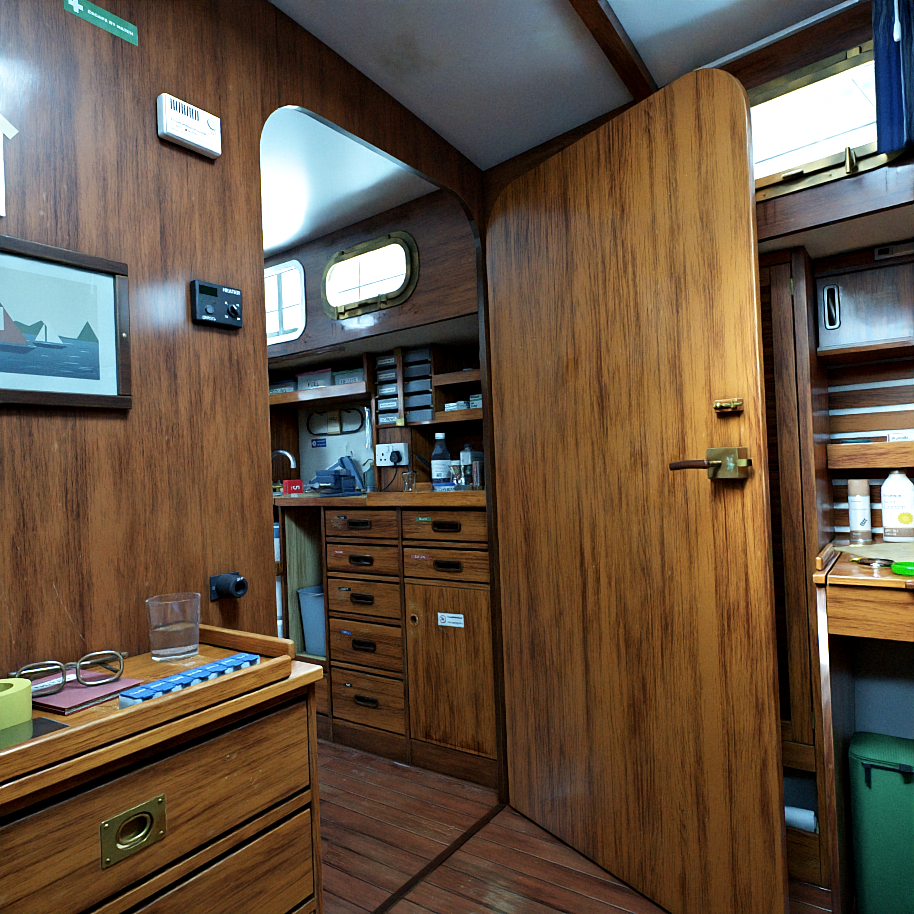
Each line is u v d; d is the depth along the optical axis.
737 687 1.273
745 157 1.230
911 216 1.350
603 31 1.346
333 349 2.544
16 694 0.746
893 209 1.307
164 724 0.738
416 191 2.084
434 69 1.518
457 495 2.046
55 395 0.935
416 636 2.177
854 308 1.586
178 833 0.756
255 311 1.250
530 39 1.419
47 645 0.929
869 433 1.753
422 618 2.161
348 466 2.967
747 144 1.227
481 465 2.091
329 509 2.438
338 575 2.380
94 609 0.983
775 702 1.213
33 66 0.945
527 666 1.811
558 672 1.705
